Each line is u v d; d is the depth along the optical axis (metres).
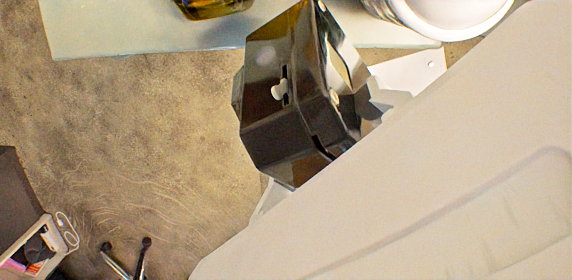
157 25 0.283
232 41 0.280
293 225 0.094
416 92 0.910
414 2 0.122
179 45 0.289
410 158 0.066
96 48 0.302
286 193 0.154
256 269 0.098
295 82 0.111
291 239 0.090
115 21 0.286
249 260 0.106
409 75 0.890
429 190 0.057
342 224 0.074
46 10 0.289
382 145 0.078
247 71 0.137
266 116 0.113
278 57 0.126
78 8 0.284
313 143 0.106
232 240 0.132
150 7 0.275
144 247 1.365
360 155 0.084
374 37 0.260
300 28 0.126
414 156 0.065
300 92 0.106
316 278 0.074
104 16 0.285
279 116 0.109
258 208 0.147
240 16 0.269
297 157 0.112
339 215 0.077
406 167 0.066
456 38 0.131
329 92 0.100
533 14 0.053
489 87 0.056
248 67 0.138
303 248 0.082
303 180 0.130
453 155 0.056
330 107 0.099
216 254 0.137
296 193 0.105
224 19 0.272
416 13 0.127
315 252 0.077
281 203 0.111
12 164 1.273
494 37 0.061
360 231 0.067
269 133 0.113
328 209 0.083
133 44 0.295
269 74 0.124
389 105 0.100
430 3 0.116
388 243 0.061
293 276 0.079
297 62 0.116
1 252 1.168
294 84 0.111
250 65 0.138
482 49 0.063
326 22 0.140
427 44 0.256
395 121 0.079
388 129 0.079
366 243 0.063
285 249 0.090
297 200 0.101
